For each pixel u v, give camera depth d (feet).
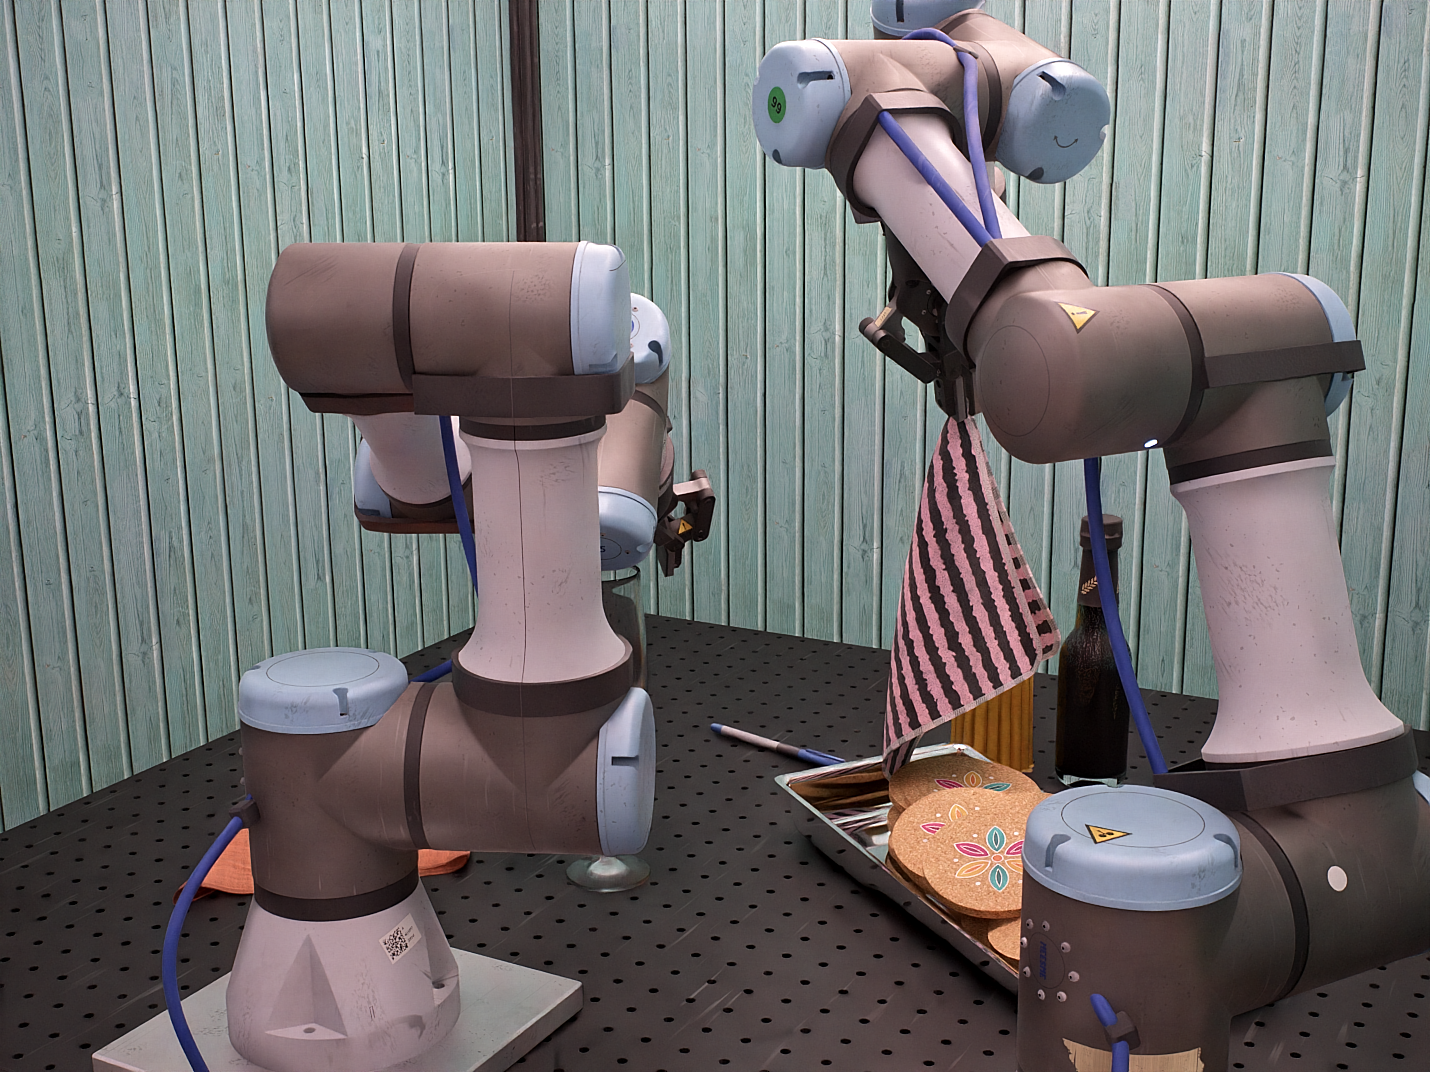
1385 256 4.692
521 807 3.039
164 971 2.948
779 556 5.763
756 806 4.449
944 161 2.803
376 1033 3.132
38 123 4.182
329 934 3.124
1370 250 4.707
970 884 3.660
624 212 5.759
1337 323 2.709
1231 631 2.687
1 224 4.123
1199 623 5.147
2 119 4.094
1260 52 4.730
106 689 4.556
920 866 3.758
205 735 4.886
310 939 3.126
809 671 5.446
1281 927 2.478
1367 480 4.838
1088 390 2.479
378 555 5.454
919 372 3.779
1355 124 4.657
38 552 4.319
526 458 2.902
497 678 2.992
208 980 3.592
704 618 5.951
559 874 4.061
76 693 4.471
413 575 5.616
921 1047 3.320
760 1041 3.346
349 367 2.888
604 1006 3.478
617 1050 3.319
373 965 3.142
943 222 2.739
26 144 4.159
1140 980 2.393
